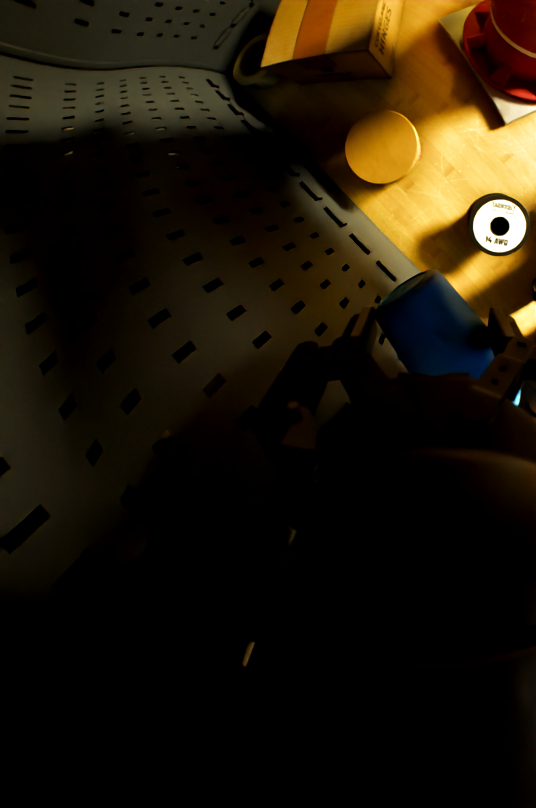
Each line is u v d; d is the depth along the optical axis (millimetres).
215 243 170
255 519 81
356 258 331
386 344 267
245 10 218
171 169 157
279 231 243
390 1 247
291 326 189
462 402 87
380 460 51
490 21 241
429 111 374
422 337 150
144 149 130
